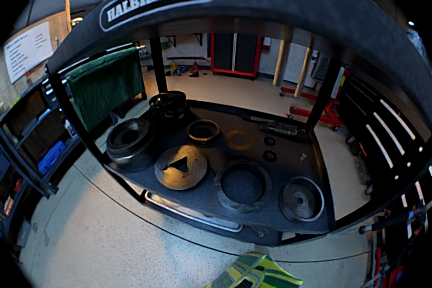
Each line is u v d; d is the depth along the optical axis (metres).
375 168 0.607
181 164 0.381
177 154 0.370
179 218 0.558
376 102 0.630
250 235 0.501
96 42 0.068
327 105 1.493
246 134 0.475
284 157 0.400
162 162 0.349
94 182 0.809
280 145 0.438
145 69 3.029
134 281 0.389
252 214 0.278
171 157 0.362
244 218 0.272
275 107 1.631
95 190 0.762
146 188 0.297
